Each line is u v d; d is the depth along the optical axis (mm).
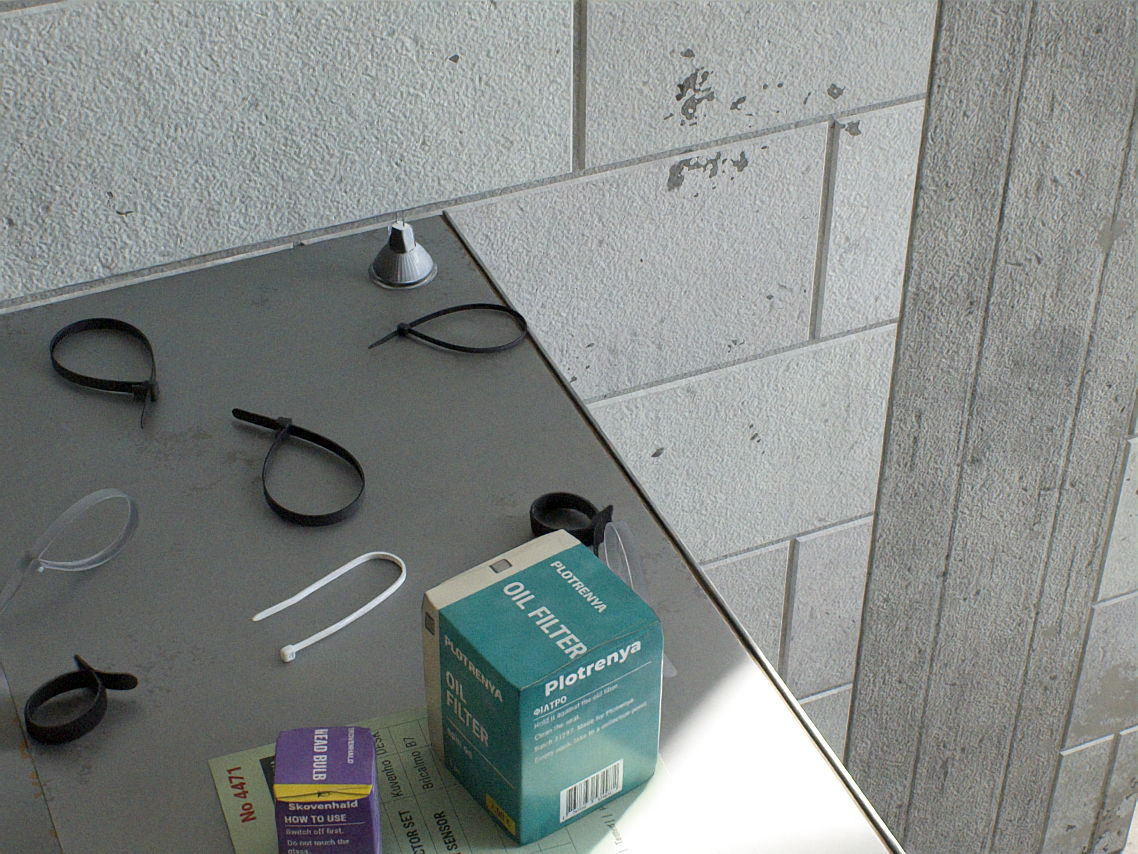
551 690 957
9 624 1128
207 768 1051
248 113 1341
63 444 1245
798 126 1532
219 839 1016
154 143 1326
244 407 1273
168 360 1309
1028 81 1594
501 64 1396
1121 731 2170
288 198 1390
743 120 1504
